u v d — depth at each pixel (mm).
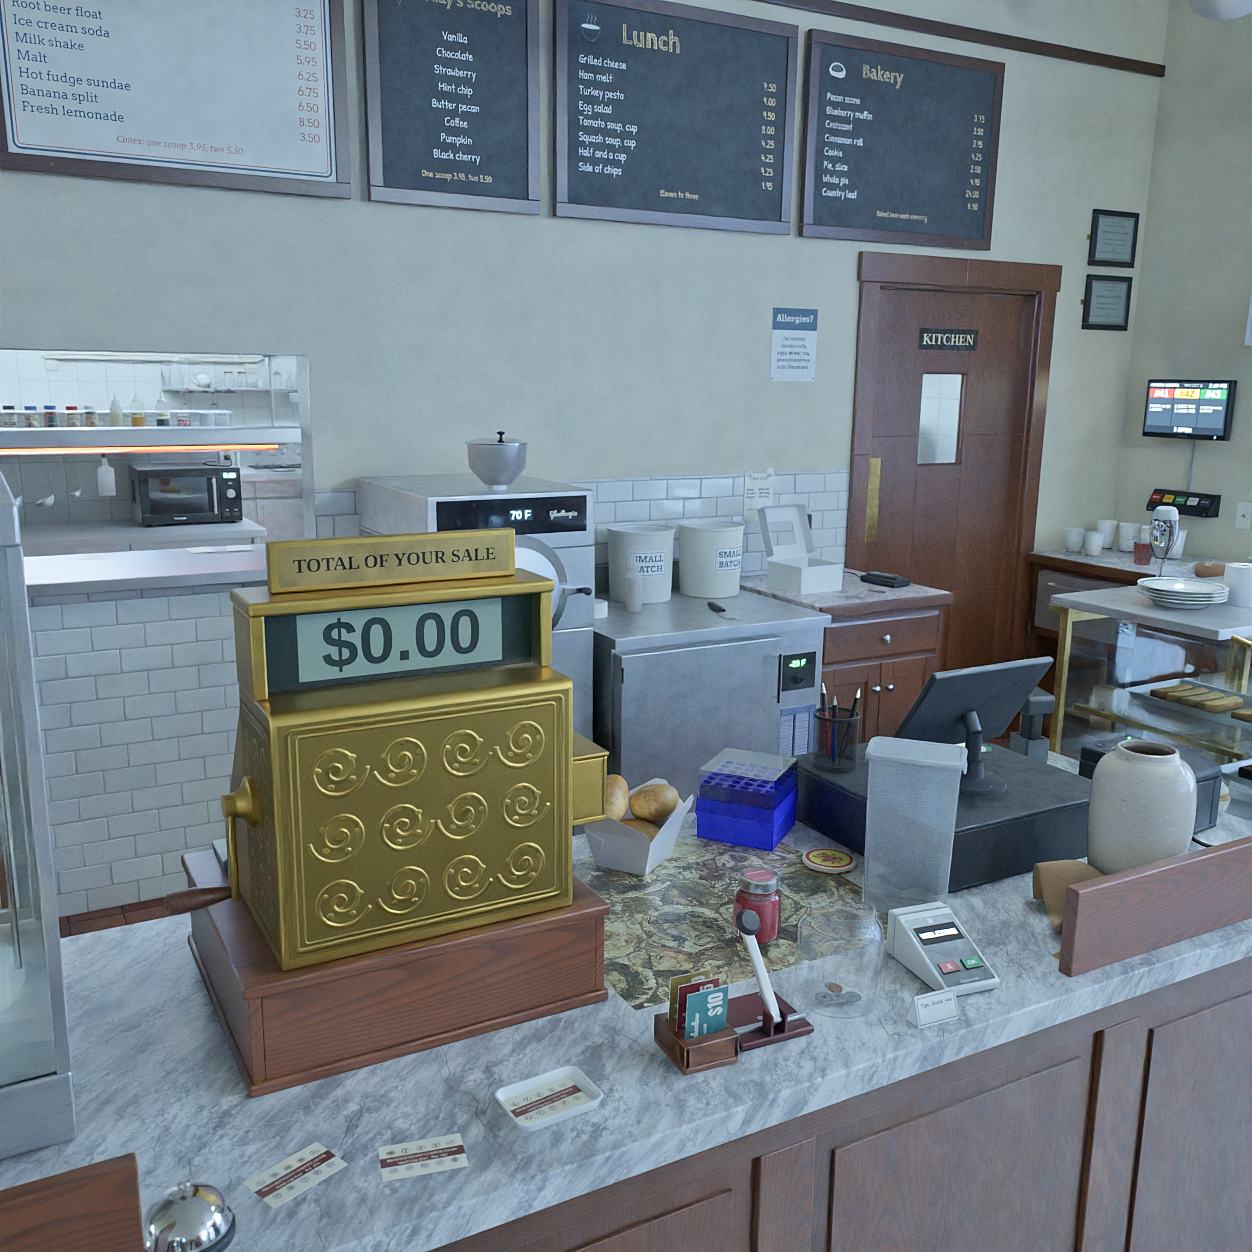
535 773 1414
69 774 3670
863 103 4555
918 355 5053
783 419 4713
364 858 1328
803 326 4669
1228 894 1729
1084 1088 1715
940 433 6739
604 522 4411
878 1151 1515
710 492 4613
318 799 1288
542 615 1450
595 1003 1509
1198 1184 1902
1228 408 5106
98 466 6142
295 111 3574
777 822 1991
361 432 3901
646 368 4370
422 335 3937
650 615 4012
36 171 3279
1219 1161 1919
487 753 1378
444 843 1373
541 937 1453
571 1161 1209
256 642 1287
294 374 9877
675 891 1834
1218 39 5100
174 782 3829
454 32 3756
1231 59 5057
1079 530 5486
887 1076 1407
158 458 6274
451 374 4012
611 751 3765
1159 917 1658
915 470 5172
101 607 3619
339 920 1328
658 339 4370
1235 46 5037
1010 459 5457
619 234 4212
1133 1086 1755
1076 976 1594
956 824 1835
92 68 3300
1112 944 1618
